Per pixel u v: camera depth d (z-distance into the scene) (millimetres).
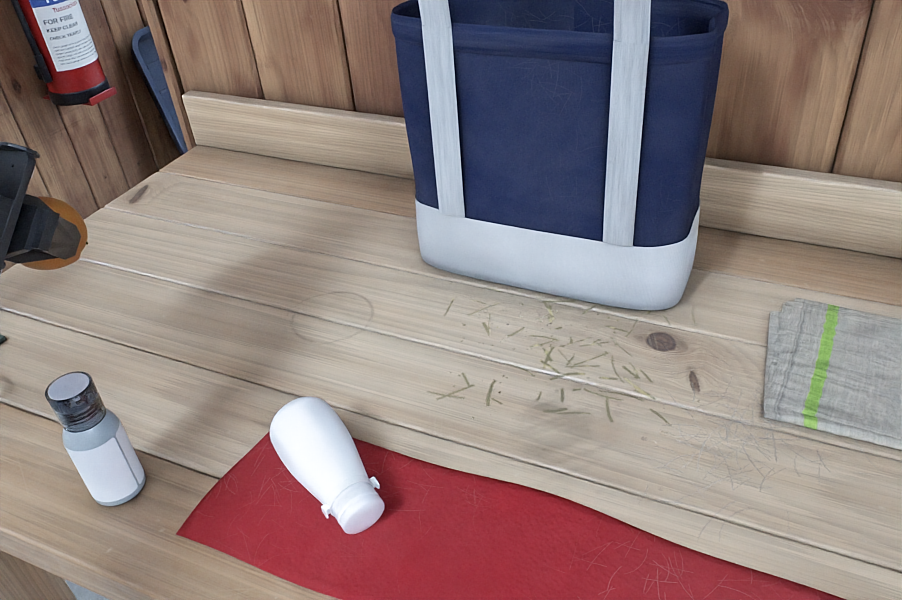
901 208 681
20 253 459
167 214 858
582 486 522
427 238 720
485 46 577
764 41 668
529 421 573
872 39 634
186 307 714
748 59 682
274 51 888
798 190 709
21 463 570
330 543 496
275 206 858
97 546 506
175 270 766
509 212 657
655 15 622
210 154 975
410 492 526
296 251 781
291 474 545
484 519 504
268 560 489
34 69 2031
